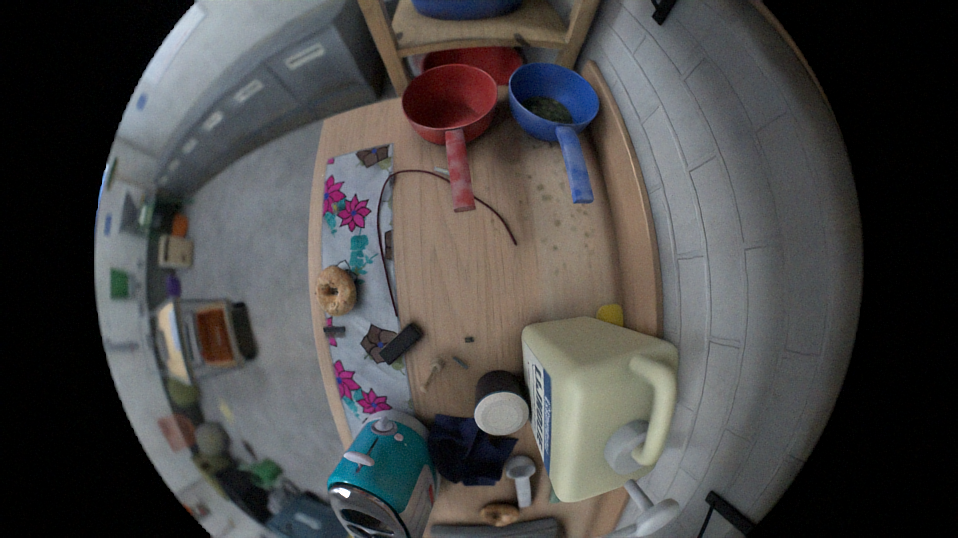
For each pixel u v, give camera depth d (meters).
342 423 0.378
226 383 1.227
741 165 0.125
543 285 0.400
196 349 1.251
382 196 0.416
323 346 0.393
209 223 1.369
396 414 0.354
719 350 0.173
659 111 0.232
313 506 0.928
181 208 1.415
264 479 0.865
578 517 0.342
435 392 0.385
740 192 0.137
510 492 0.360
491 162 0.420
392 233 0.409
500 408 0.290
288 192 1.365
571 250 0.405
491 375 0.366
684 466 0.164
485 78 0.347
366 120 0.433
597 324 0.298
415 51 0.347
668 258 0.283
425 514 0.222
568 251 0.404
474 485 0.358
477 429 0.361
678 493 0.143
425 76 0.348
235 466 0.908
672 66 0.167
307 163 1.381
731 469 0.076
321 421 1.220
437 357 0.391
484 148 0.422
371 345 0.392
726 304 0.170
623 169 0.342
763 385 0.089
